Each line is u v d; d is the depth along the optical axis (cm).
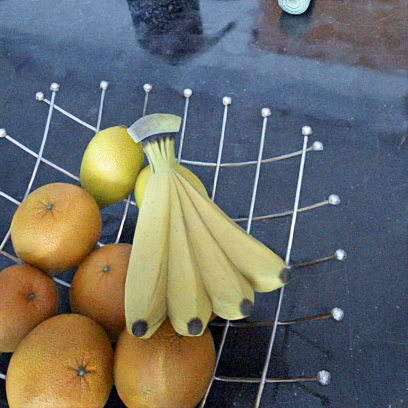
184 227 44.6
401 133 63.9
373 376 46.0
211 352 41.3
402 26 77.4
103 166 51.0
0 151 65.9
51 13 84.9
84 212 48.2
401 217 56.3
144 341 39.7
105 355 40.7
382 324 48.9
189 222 45.1
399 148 62.4
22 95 72.5
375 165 61.0
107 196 51.5
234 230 44.2
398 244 54.2
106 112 69.3
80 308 44.9
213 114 67.9
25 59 77.6
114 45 78.5
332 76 71.3
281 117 66.9
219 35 78.6
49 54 78.0
